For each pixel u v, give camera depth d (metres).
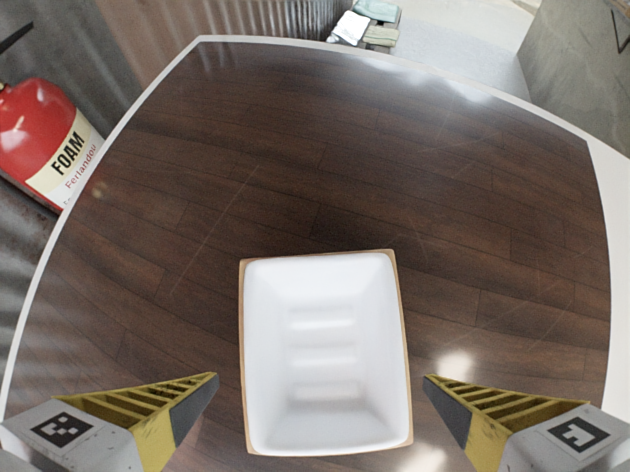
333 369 0.156
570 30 1.026
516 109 0.281
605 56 0.755
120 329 0.183
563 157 0.252
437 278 0.201
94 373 0.165
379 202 0.228
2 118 0.172
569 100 1.105
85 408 0.056
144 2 0.414
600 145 0.267
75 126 0.273
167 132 0.267
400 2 2.195
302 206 0.227
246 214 0.225
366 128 0.261
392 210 0.225
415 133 0.259
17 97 0.182
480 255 0.207
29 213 0.326
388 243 0.213
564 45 1.114
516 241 0.211
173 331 0.185
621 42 0.625
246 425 0.130
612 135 0.759
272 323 0.160
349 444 0.116
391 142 0.254
